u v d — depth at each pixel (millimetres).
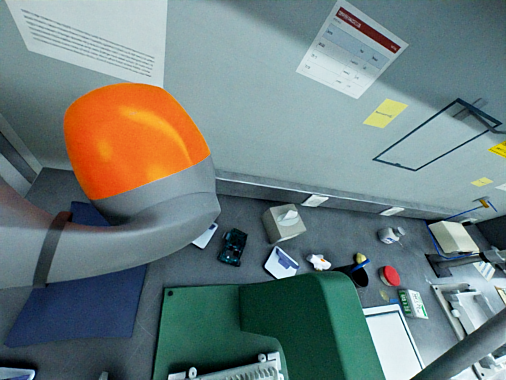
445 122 542
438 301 886
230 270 607
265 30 324
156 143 158
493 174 832
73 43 317
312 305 282
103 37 314
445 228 1116
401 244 1007
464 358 190
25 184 643
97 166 149
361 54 369
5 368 349
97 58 338
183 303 491
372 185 825
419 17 327
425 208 1043
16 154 543
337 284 280
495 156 712
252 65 370
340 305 263
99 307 439
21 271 109
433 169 755
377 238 959
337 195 808
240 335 501
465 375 733
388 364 630
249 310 472
